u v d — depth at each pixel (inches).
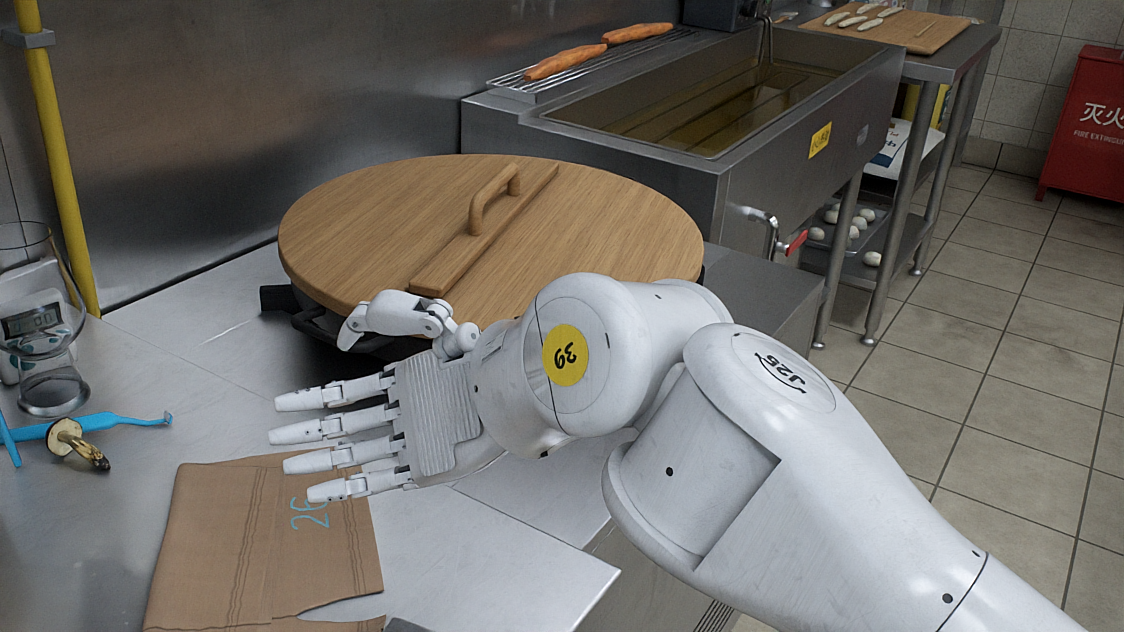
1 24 38.22
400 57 59.37
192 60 46.42
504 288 42.13
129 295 47.42
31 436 34.56
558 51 75.16
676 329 17.48
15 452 33.16
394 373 23.00
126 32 42.99
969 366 105.41
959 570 14.67
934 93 93.95
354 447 23.23
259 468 33.93
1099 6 148.01
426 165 55.09
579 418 16.92
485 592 29.60
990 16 156.65
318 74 53.85
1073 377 104.62
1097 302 121.43
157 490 32.87
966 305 118.53
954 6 158.94
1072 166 147.88
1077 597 74.89
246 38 48.80
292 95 52.66
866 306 116.71
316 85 53.98
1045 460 90.71
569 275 17.44
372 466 34.70
